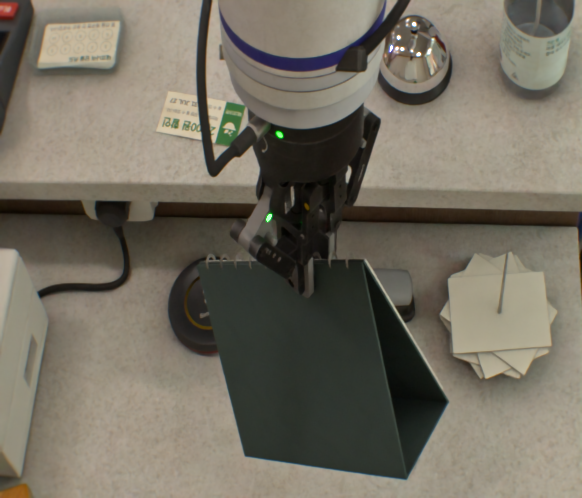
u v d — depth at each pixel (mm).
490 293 1217
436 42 1149
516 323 1200
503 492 1147
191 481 1172
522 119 1153
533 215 1274
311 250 768
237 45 618
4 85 1181
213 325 890
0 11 1217
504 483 1151
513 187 1118
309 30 590
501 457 1164
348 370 811
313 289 801
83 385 1227
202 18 633
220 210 1306
